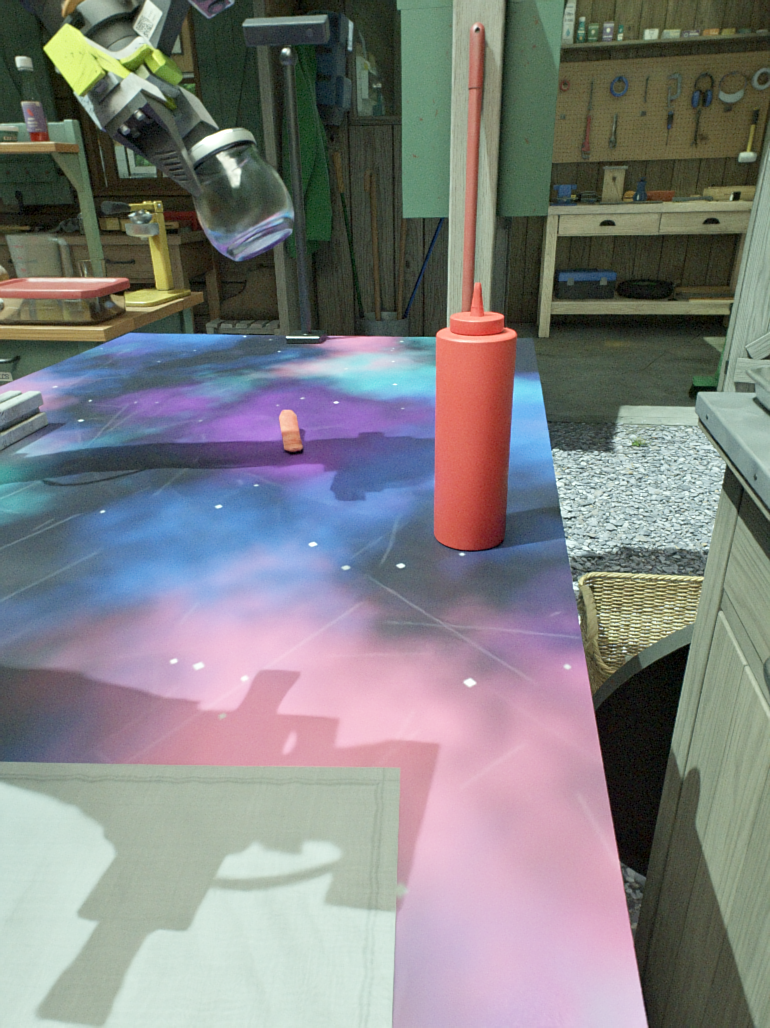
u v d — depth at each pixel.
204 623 0.457
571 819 0.313
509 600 0.474
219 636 0.443
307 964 0.257
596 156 5.055
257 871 0.292
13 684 0.405
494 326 0.477
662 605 1.602
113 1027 0.240
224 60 2.898
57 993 0.251
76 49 0.448
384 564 0.521
